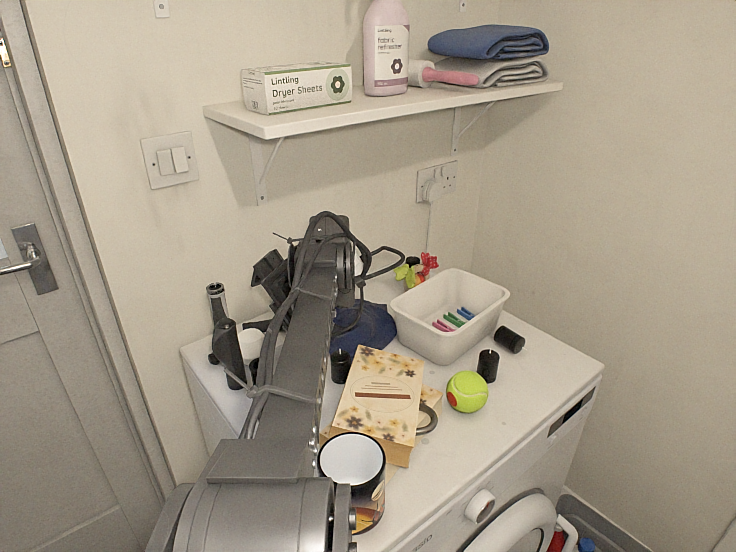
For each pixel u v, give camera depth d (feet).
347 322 3.048
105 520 4.066
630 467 4.082
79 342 3.323
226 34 2.498
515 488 2.638
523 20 3.565
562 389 2.601
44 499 3.657
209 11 2.397
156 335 2.947
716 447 3.402
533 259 4.236
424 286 3.068
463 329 2.638
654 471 3.897
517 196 4.155
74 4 2.025
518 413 2.452
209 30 2.436
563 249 3.955
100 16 2.107
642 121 3.129
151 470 4.055
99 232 2.491
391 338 3.011
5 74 2.439
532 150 3.886
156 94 2.401
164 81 2.399
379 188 3.653
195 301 3.030
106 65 2.205
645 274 3.455
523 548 2.837
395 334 3.036
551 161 3.780
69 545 3.923
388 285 3.602
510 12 3.627
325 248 1.801
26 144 2.663
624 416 3.977
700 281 3.154
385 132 3.469
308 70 2.312
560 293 4.119
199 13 2.371
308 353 1.158
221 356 2.459
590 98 3.361
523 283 4.414
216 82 2.569
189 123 2.567
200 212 2.814
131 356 2.958
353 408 2.063
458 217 4.429
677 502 3.802
